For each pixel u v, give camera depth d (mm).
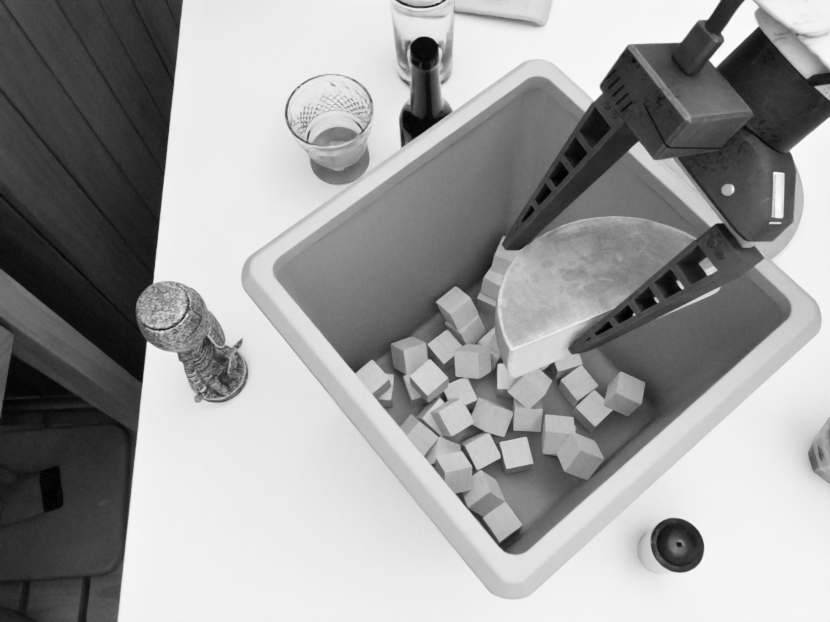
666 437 464
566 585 724
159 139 1352
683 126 293
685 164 366
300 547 741
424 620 716
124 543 1292
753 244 369
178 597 727
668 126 297
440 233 656
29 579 1260
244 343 817
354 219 551
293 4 979
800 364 796
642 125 307
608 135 398
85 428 1344
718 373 598
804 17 301
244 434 782
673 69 306
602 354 760
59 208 974
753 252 373
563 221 671
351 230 558
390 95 926
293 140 906
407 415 746
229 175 891
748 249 372
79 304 1151
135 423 1266
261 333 821
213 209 876
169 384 803
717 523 741
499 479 722
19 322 873
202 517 753
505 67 938
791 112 336
